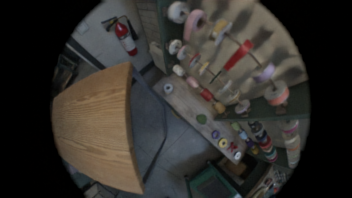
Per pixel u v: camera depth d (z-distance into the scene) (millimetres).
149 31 597
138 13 393
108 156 181
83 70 1196
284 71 135
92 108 201
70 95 193
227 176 654
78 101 196
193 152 1126
